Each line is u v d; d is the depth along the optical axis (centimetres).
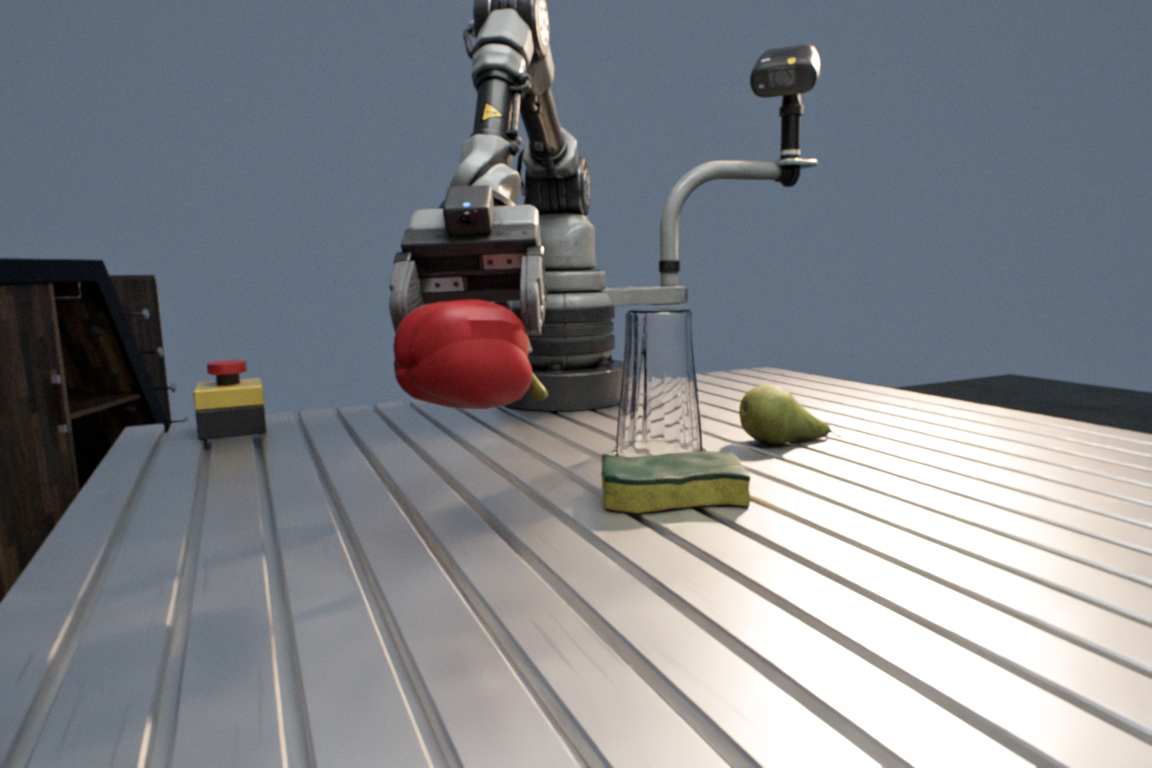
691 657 33.2
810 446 70.8
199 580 42.6
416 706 31.9
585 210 93.0
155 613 38.6
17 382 178.7
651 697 30.2
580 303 90.7
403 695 30.8
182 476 64.6
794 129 107.4
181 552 47.1
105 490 60.8
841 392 99.7
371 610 41.0
